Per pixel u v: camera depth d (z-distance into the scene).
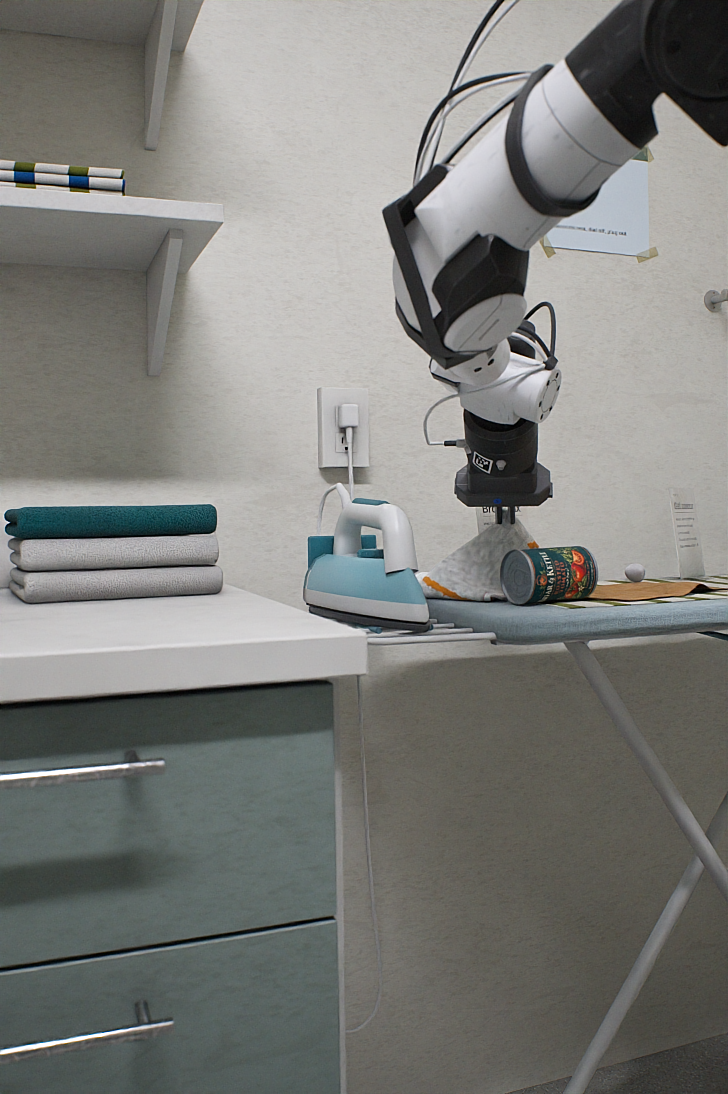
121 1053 0.744
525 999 1.590
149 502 1.346
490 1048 1.570
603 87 0.663
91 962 0.734
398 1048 1.510
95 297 1.311
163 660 0.725
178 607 0.996
